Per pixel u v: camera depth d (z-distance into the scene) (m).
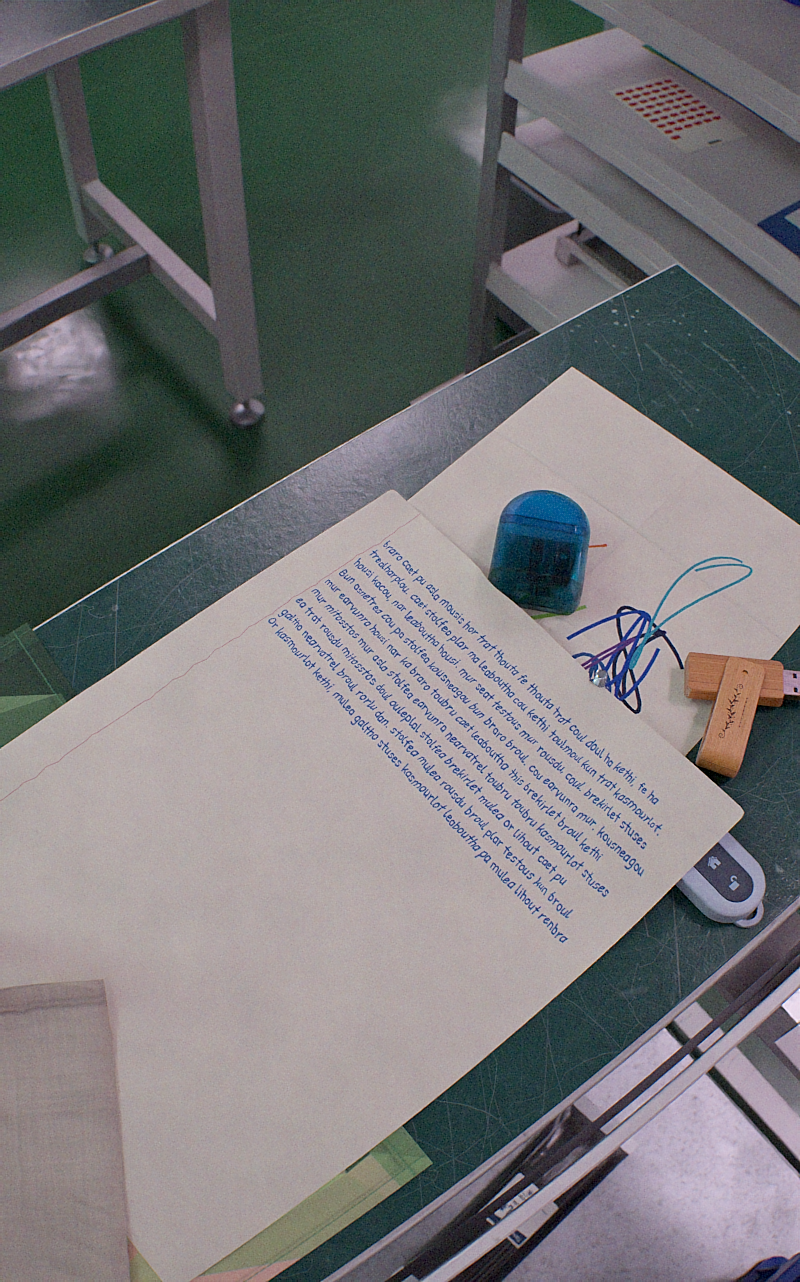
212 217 1.367
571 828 0.463
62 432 1.693
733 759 0.469
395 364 1.770
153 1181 0.393
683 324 0.607
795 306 1.161
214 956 0.436
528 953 0.441
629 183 1.250
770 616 0.518
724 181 1.107
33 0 1.019
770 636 0.513
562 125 1.160
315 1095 0.412
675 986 0.436
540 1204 0.404
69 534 1.603
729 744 0.472
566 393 0.579
